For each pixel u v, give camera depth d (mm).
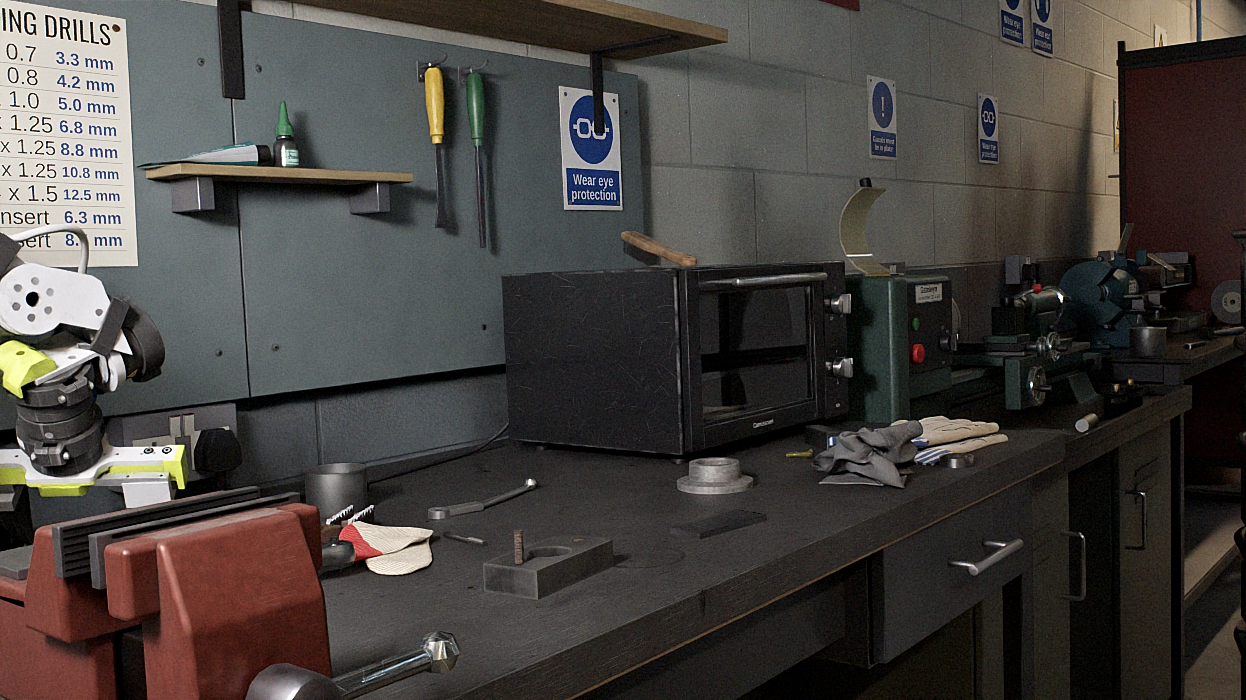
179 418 1344
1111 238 4381
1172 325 3566
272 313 1454
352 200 1541
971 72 3295
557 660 799
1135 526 2503
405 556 1072
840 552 1119
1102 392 2835
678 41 1884
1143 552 2557
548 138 1852
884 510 1200
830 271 1768
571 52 1946
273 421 1498
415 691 736
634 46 1886
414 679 758
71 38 1249
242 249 1420
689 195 2218
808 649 1199
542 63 1839
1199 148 3995
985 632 1830
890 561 1246
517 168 1797
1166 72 4042
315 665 585
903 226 2956
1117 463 2402
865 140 2786
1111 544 2422
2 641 656
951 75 3184
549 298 1614
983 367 2308
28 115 1214
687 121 2210
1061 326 3936
